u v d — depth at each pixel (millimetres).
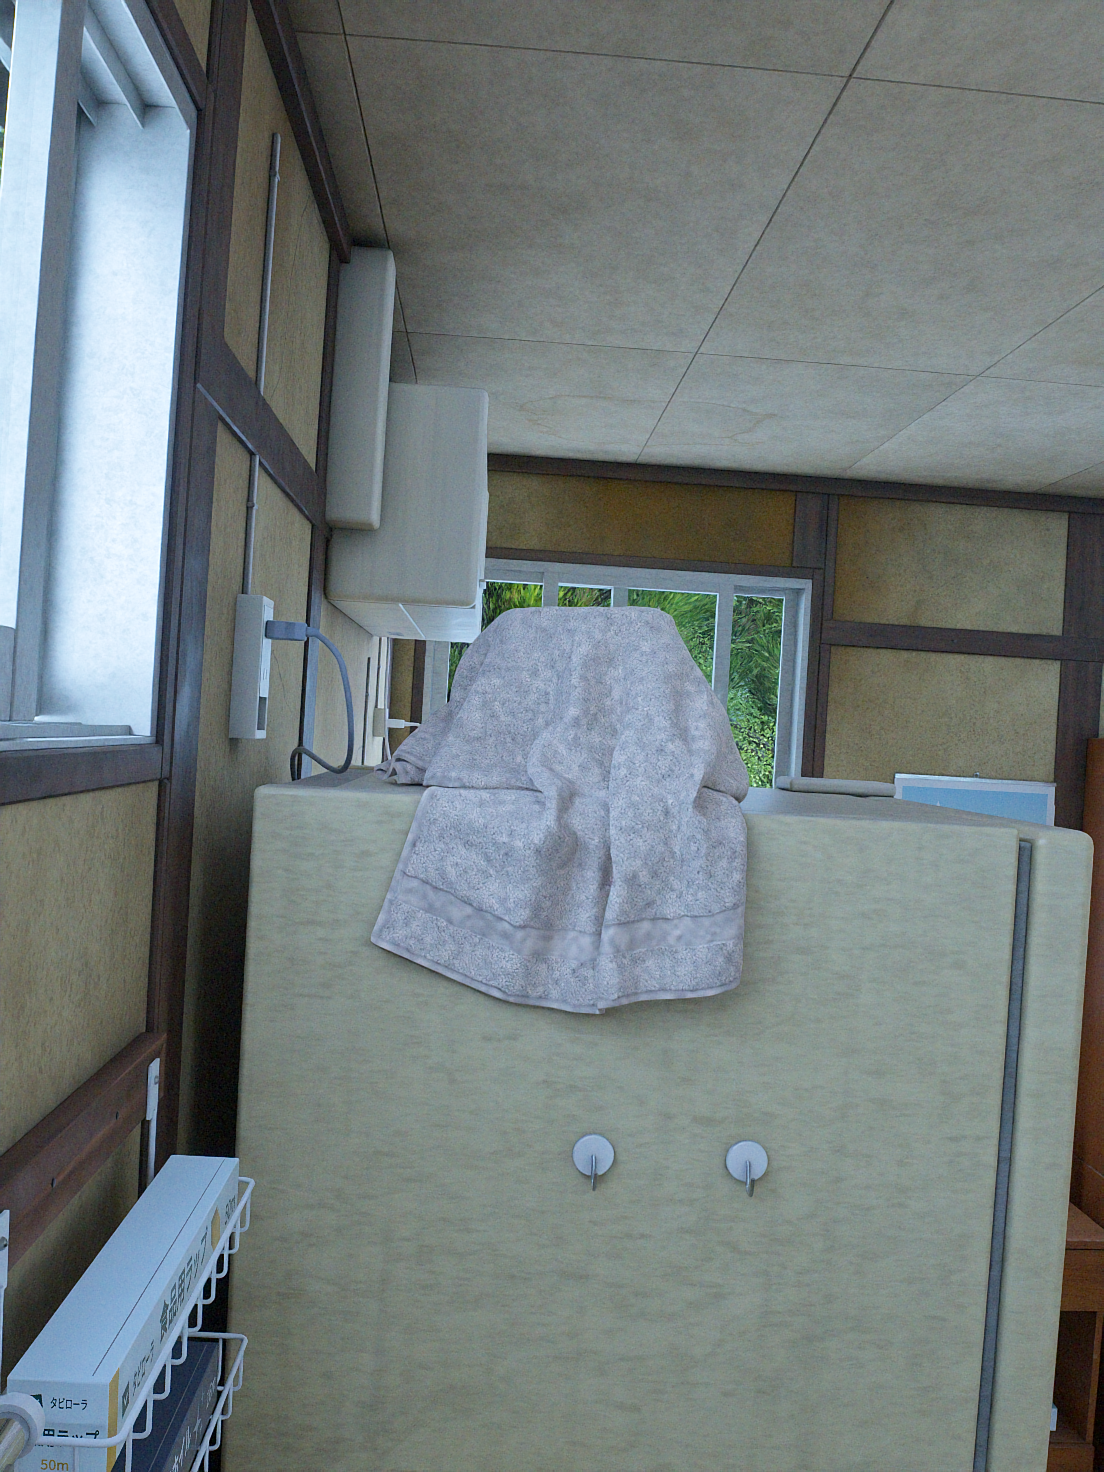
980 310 1902
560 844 1056
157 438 948
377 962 1080
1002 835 1105
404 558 1844
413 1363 1083
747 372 2309
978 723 3214
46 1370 618
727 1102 1095
